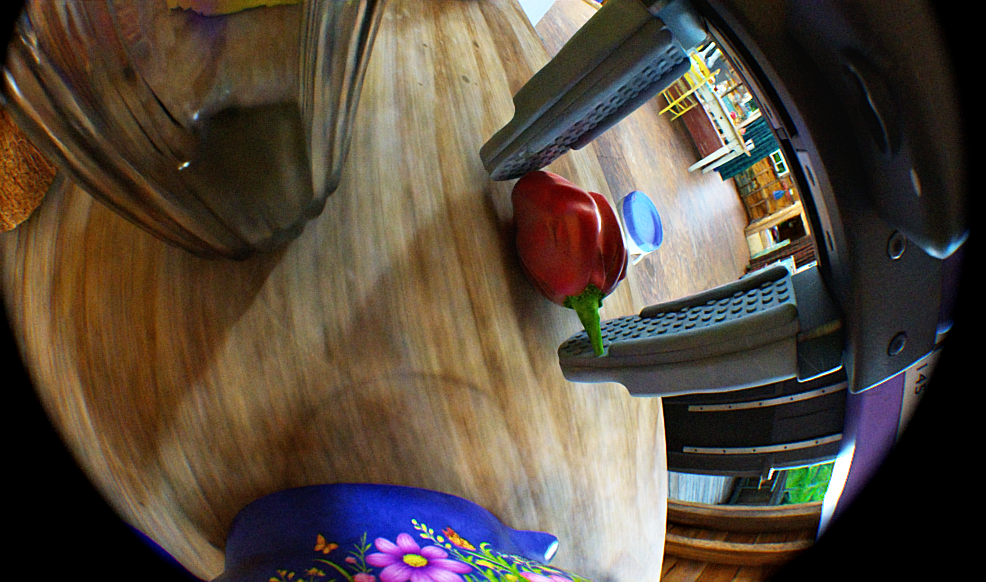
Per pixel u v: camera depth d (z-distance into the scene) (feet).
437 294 0.258
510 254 0.318
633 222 3.630
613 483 0.220
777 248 8.851
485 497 0.167
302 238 0.217
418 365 0.217
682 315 0.190
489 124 0.394
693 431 0.900
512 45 0.535
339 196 0.251
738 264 8.995
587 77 0.194
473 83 0.418
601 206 0.280
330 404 0.165
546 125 0.232
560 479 0.205
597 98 0.195
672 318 0.200
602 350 0.208
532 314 0.296
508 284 0.299
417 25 0.420
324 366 0.179
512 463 0.200
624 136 6.662
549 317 0.305
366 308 0.220
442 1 0.494
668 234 5.861
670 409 1.127
